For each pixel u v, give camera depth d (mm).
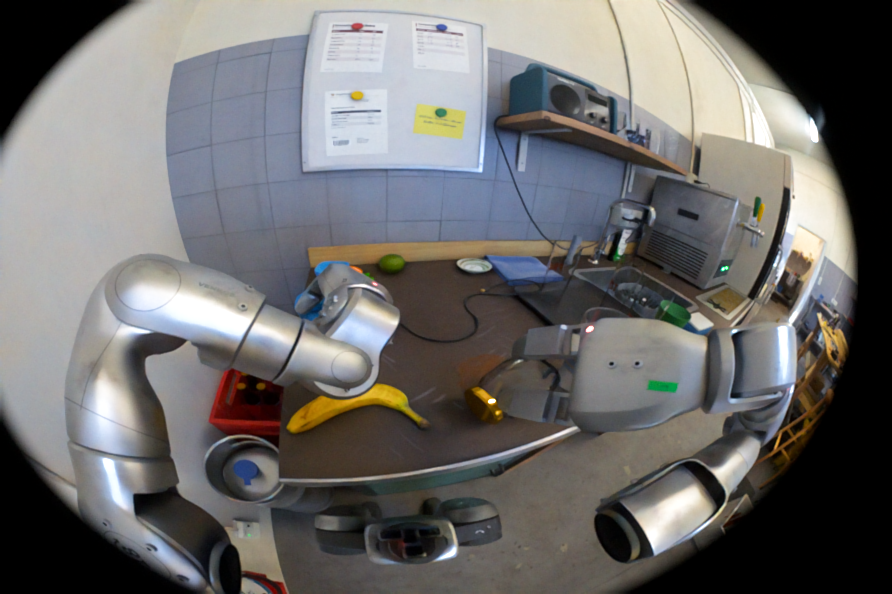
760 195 423
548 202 777
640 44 359
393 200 685
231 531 265
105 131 195
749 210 470
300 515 552
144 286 98
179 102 364
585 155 694
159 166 431
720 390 56
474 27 380
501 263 760
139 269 101
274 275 736
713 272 581
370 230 722
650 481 63
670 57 367
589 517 460
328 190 632
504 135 624
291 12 271
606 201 818
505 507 619
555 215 812
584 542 324
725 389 54
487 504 287
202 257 646
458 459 236
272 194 603
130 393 66
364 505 638
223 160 512
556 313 527
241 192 577
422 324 496
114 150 249
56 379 113
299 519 530
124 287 90
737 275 662
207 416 544
